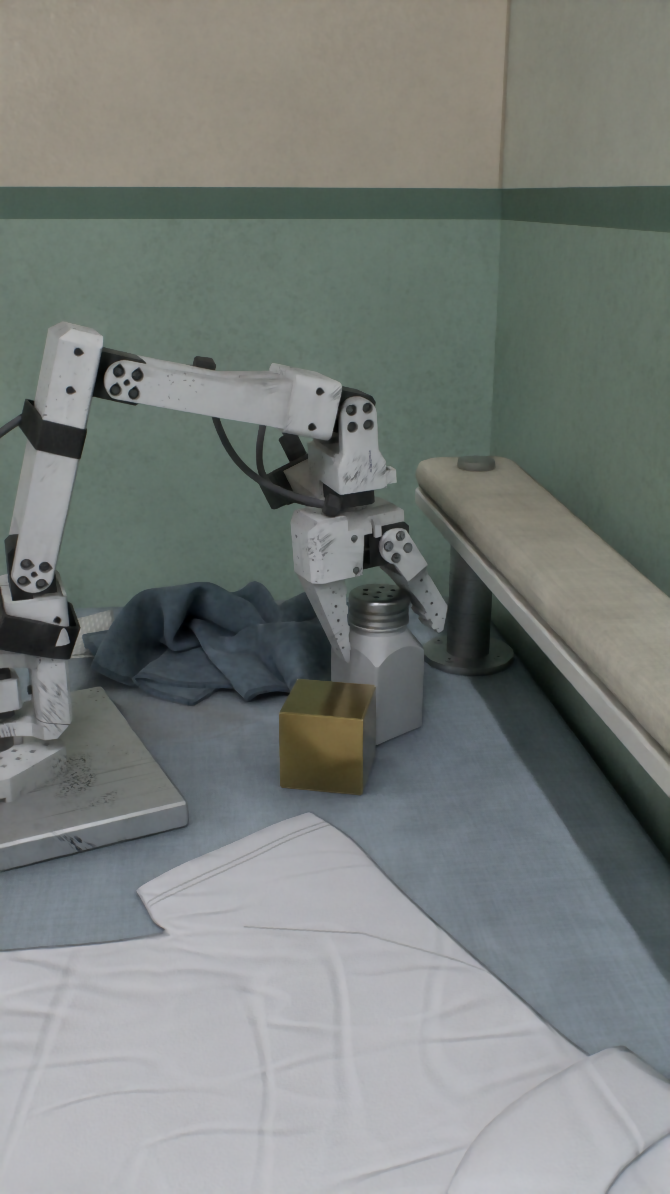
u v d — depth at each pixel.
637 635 0.510
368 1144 0.420
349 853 0.607
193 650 0.861
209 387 0.612
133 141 0.903
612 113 0.706
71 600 1.024
